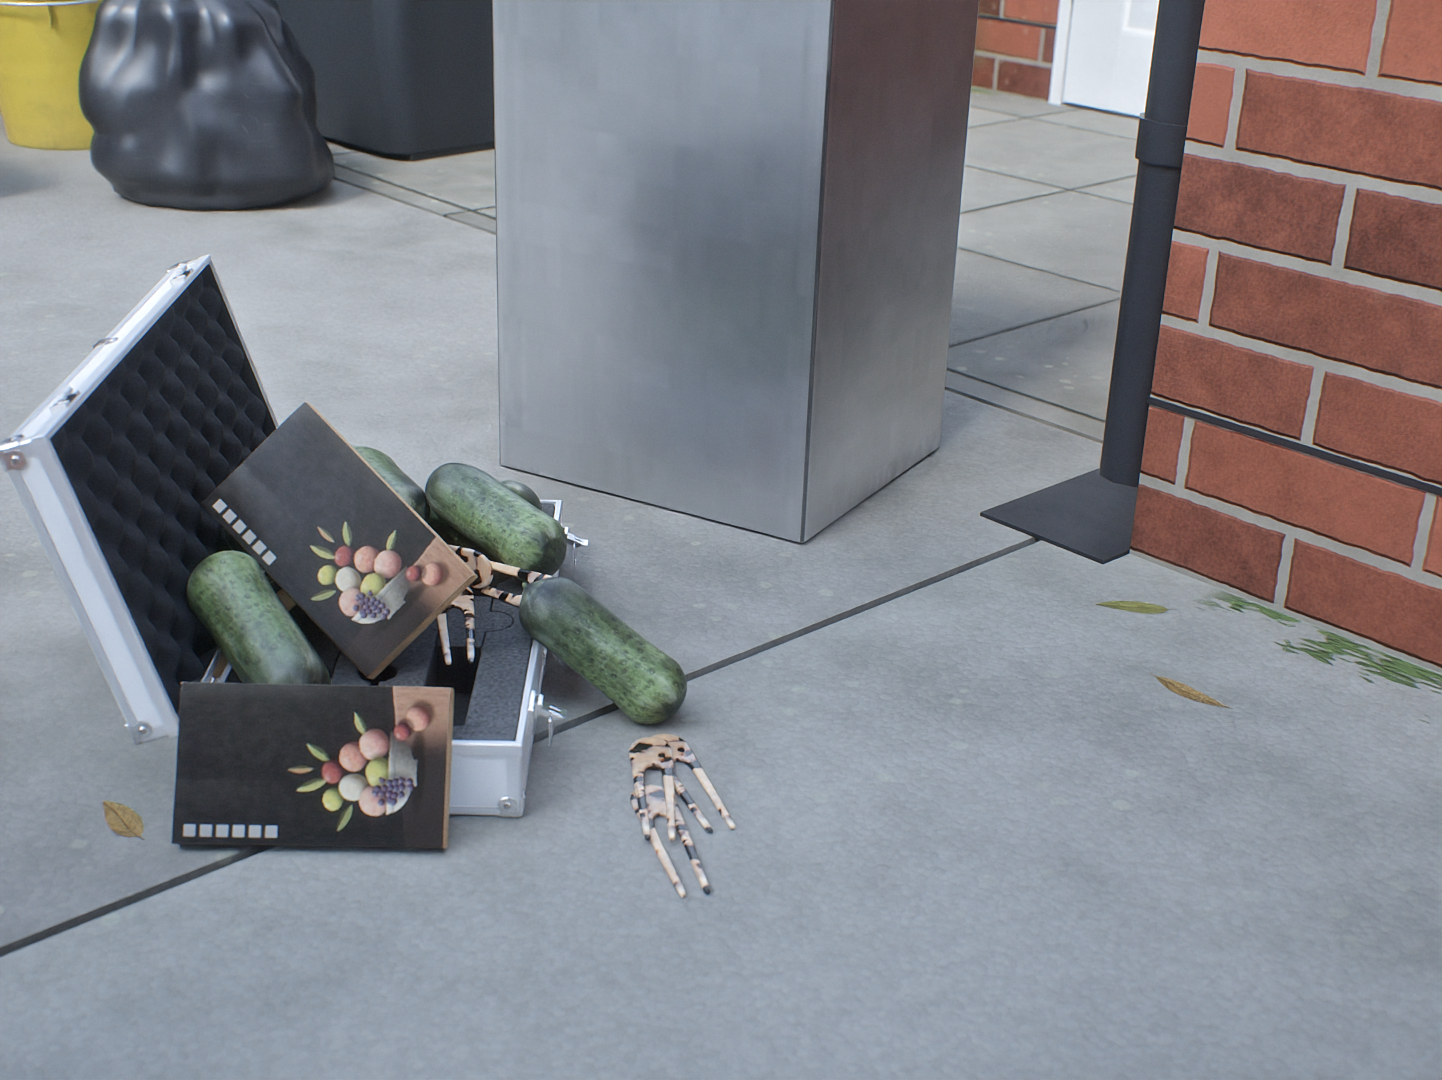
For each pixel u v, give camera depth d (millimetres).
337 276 2465
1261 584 1610
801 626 1543
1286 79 1475
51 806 1253
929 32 1678
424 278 2472
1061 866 1226
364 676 1332
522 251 1747
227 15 2666
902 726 1393
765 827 1257
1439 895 1212
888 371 1776
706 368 1684
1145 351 1675
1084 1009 1089
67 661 1443
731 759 1339
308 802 1208
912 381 1834
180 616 1295
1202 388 1604
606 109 1647
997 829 1265
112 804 1256
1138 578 1657
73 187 2865
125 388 1315
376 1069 1020
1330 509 1542
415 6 3011
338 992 1080
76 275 2424
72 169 2976
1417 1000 1110
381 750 1214
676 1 1576
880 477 1819
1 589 1557
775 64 1548
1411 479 1479
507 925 1145
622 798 1285
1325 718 1428
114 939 1120
